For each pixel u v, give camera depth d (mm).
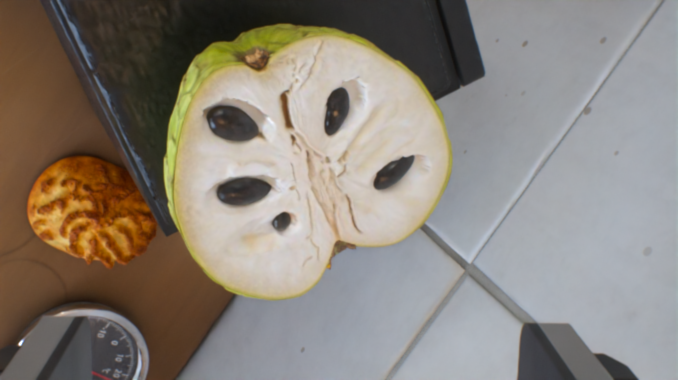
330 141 354
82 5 356
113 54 366
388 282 496
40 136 521
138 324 581
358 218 371
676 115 404
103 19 360
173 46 372
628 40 444
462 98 517
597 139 431
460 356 437
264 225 361
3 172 522
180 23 370
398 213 376
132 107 376
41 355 147
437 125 366
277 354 541
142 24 366
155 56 372
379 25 396
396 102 357
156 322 584
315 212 363
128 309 575
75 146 529
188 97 331
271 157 349
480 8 540
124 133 380
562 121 452
